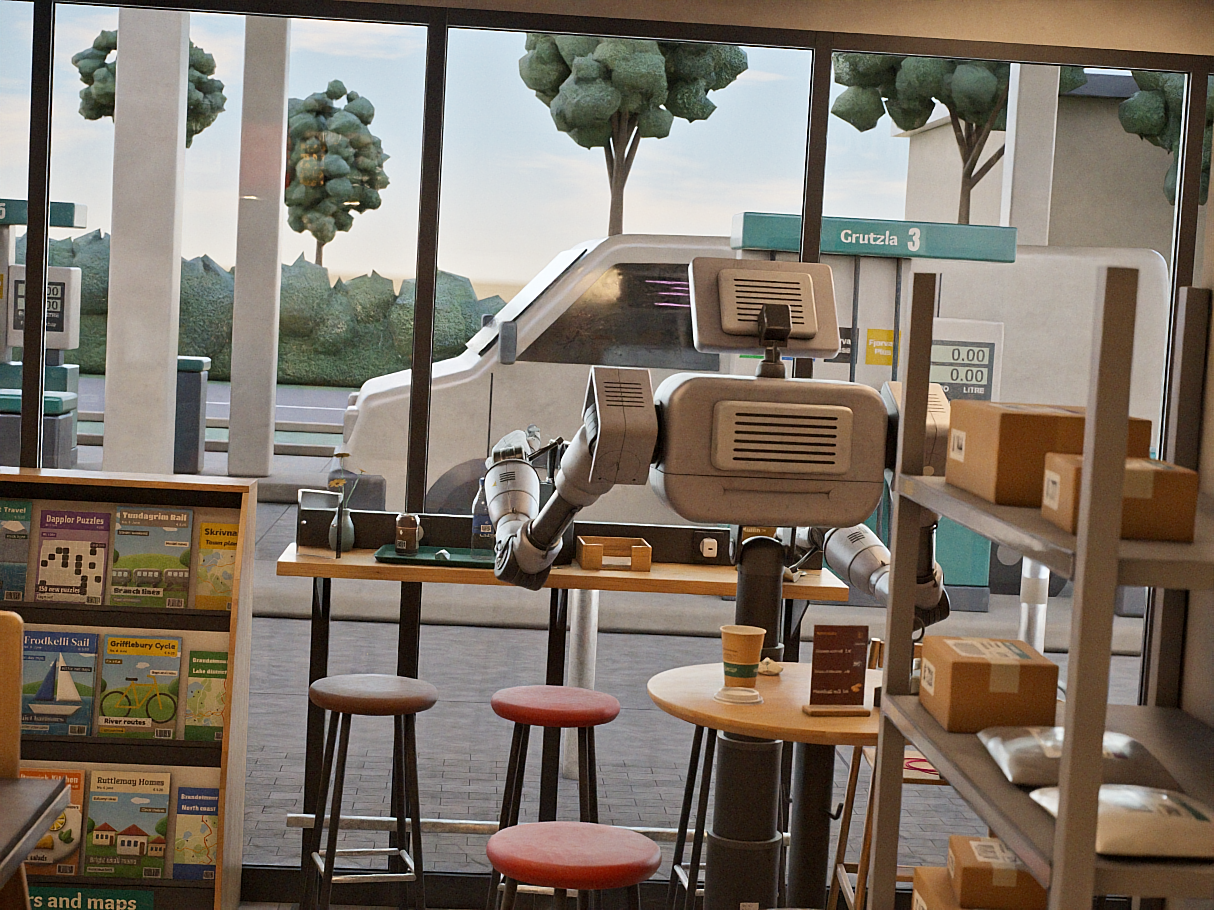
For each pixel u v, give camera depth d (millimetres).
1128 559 2125
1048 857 2181
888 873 3071
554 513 4724
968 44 5851
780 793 5371
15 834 2497
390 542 5804
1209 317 3034
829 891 5994
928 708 2925
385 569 5481
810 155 5851
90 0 5701
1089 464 2086
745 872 4611
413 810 5337
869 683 4051
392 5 5750
